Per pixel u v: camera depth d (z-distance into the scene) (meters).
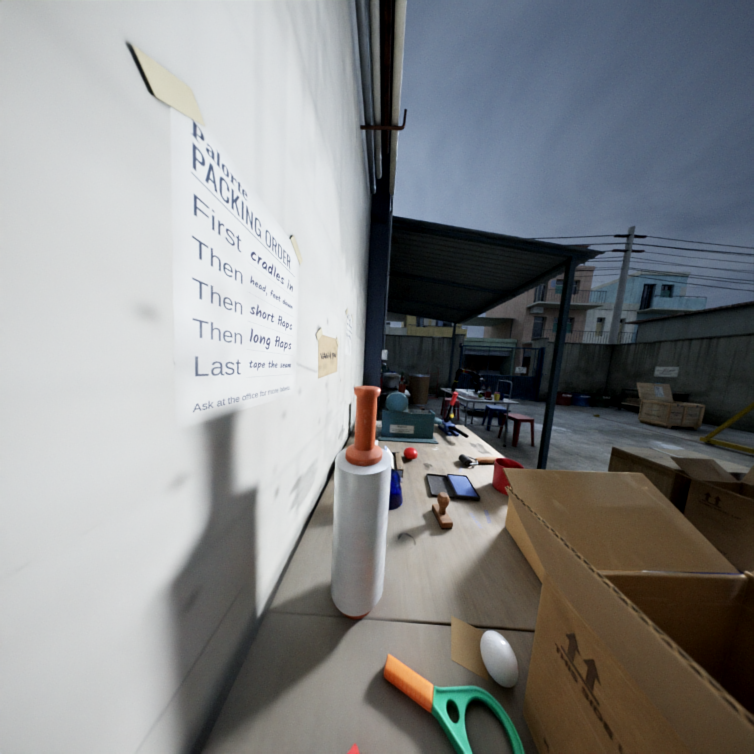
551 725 0.183
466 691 0.224
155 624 0.150
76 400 0.105
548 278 2.111
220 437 0.201
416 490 0.591
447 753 0.192
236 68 0.194
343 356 0.779
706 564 0.208
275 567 0.330
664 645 0.084
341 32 0.516
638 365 5.720
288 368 0.332
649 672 0.105
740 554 0.942
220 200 0.183
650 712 0.121
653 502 0.252
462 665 0.249
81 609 0.111
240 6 0.194
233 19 0.187
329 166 0.483
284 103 0.278
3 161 0.081
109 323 0.115
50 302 0.095
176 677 0.169
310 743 0.194
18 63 0.083
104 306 0.113
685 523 0.236
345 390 0.862
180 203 0.148
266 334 0.265
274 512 0.317
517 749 0.191
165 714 0.161
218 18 0.172
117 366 0.120
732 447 2.839
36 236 0.090
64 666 0.106
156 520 0.146
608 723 0.141
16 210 0.085
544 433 1.816
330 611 0.297
